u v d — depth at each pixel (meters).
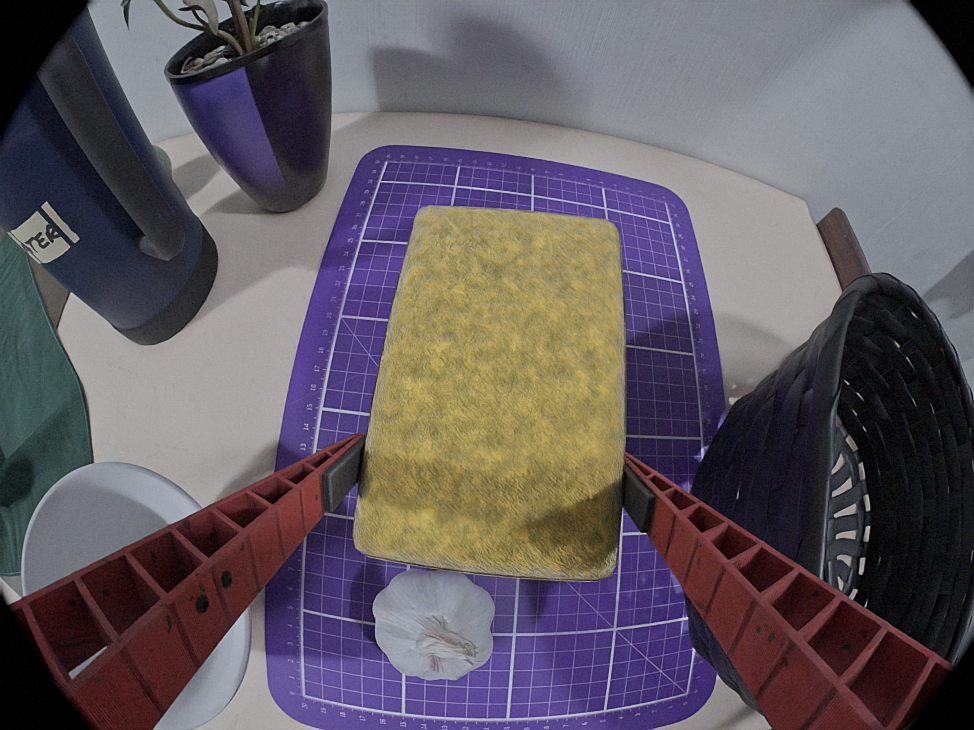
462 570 0.087
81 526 0.088
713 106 0.242
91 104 0.051
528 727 0.137
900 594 0.135
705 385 0.213
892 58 0.125
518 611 0.160
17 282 0.167
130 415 0.165
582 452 0.095
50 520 0.071
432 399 0.100
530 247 0.115
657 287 0.232
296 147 0.173
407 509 0.090
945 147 0.165
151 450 0.161
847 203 0.298
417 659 0.115
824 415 0.089
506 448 0.095
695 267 0.243
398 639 0.117
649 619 0.164
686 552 0.061
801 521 0.083
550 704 0.143
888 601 0.141
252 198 0.204
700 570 0.055
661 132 0.279
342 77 0.233
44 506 0.070
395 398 0.099
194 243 0.175
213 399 0.178
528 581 0.166
